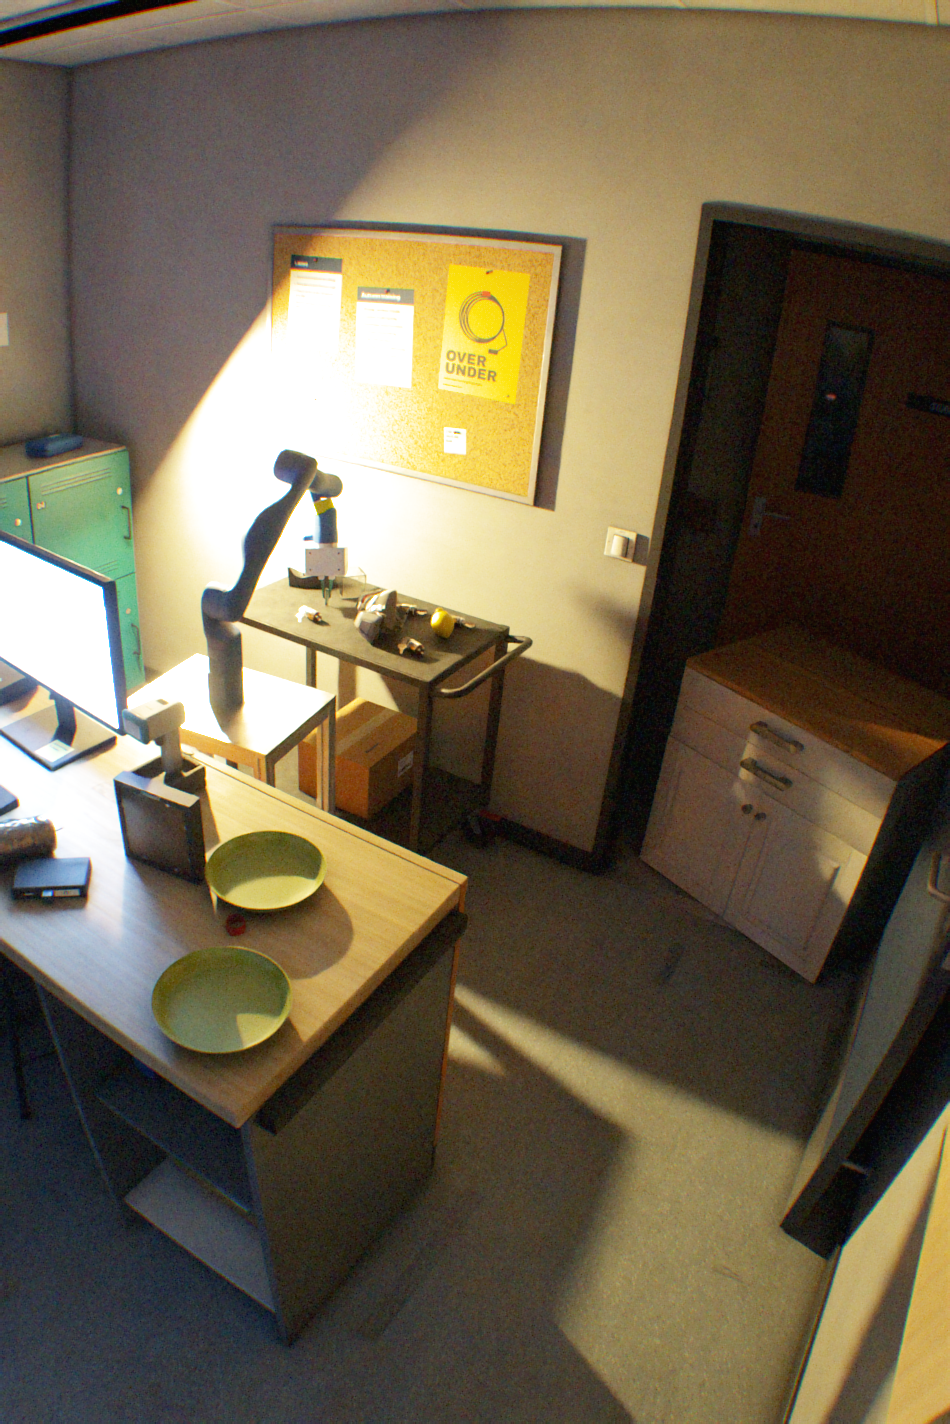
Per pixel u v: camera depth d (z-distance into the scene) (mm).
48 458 3071
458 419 2581
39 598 1632
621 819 3041
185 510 3342
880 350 3041
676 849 2931
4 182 2774
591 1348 1582
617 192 2091
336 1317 1607
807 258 3000
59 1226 1691
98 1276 1604
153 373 3157
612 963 2629
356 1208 1601
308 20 2225
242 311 2838
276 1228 1297
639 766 3620
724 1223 1862
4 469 2926
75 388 3418
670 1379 1521
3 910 1339
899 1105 1863
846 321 3046
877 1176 1739
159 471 3337
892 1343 1080
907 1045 1491
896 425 3136
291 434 2918
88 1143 1898
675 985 2562
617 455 2392
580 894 2900
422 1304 1654
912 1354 789
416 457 2706
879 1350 1118
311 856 1532
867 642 3541
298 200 2560
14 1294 1528
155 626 3708
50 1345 1450
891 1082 1539
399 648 2526
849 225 1847
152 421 3254
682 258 2084
